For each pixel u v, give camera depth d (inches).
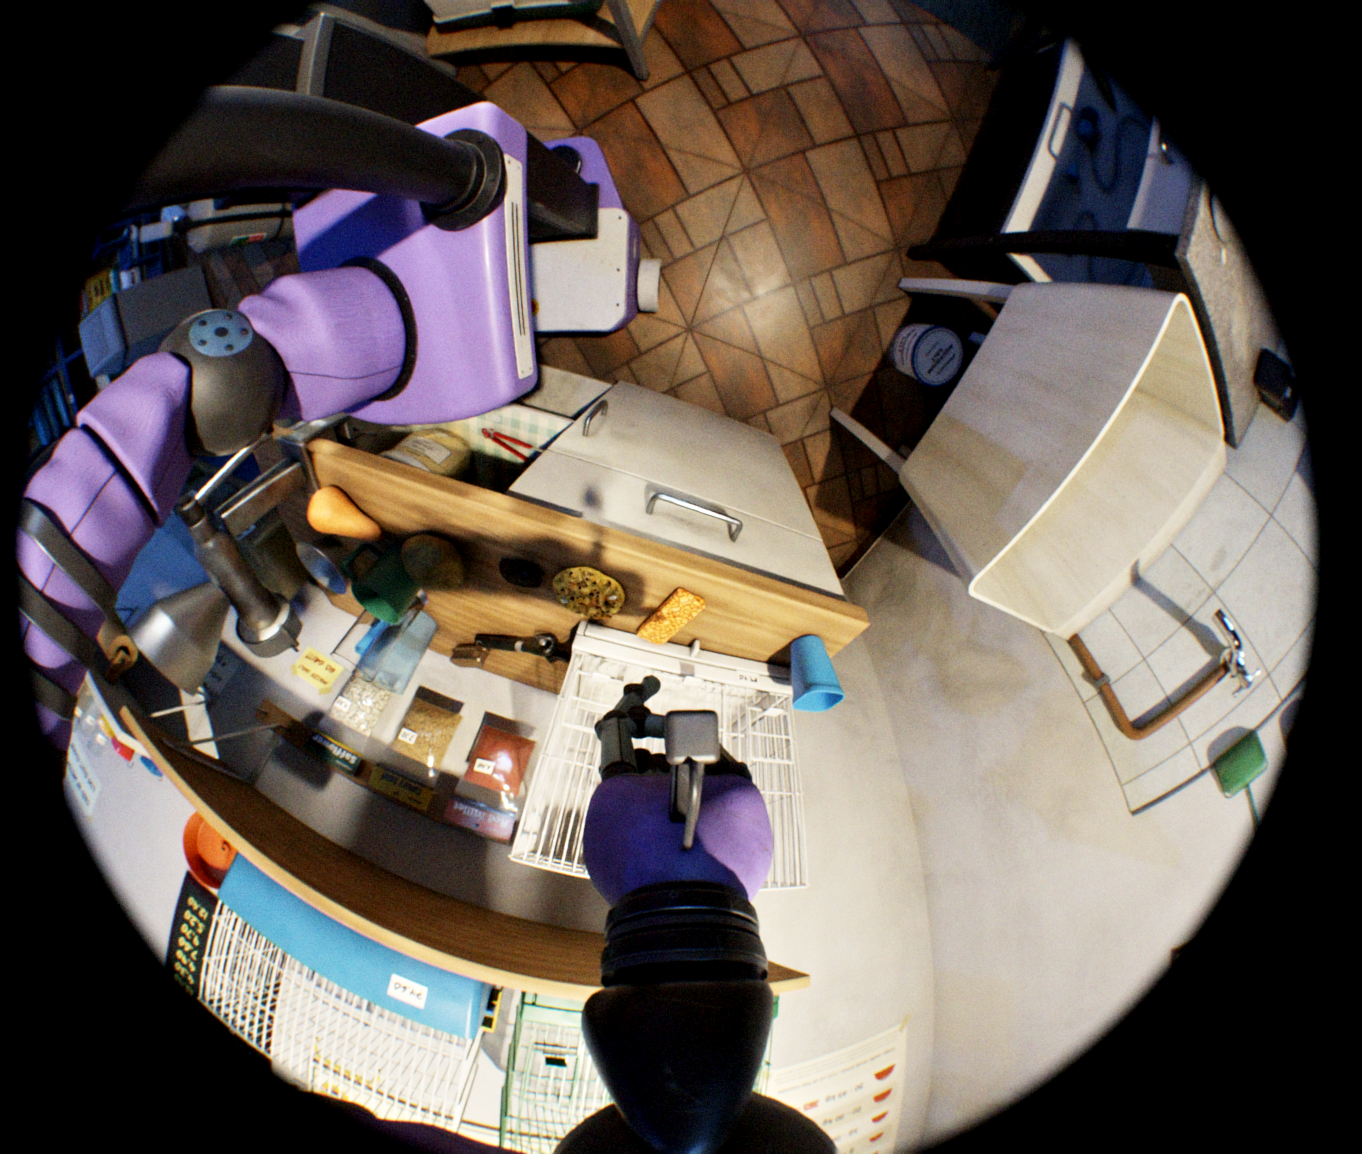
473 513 14.83
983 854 17.48
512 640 20.96
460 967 6.60
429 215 6.77
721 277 32.07
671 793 4.26
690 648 19.71
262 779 12.64
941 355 28.17
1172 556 9.86
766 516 23.82
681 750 3.71
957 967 11.86
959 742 26.09
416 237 7.38
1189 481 7.35
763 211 26.46
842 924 18.05
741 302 33.71
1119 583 13.33
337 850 11.82
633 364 40.11
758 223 27.45
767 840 4.52
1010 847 15.51
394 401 11.68
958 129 13.84
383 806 16.49
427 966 6.31
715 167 23.76
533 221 17.58
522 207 8.46
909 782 29.82
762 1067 5.35
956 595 33.05
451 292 8.83
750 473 28.81
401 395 11.49
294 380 6.62
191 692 6.39
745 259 30.36
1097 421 8.46
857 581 53.23
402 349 9.76
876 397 38.51
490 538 15.81
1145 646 11.07
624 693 8.78
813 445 44.53
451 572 15.10
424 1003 4.90
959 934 14.23
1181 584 8.82
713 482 25.07
